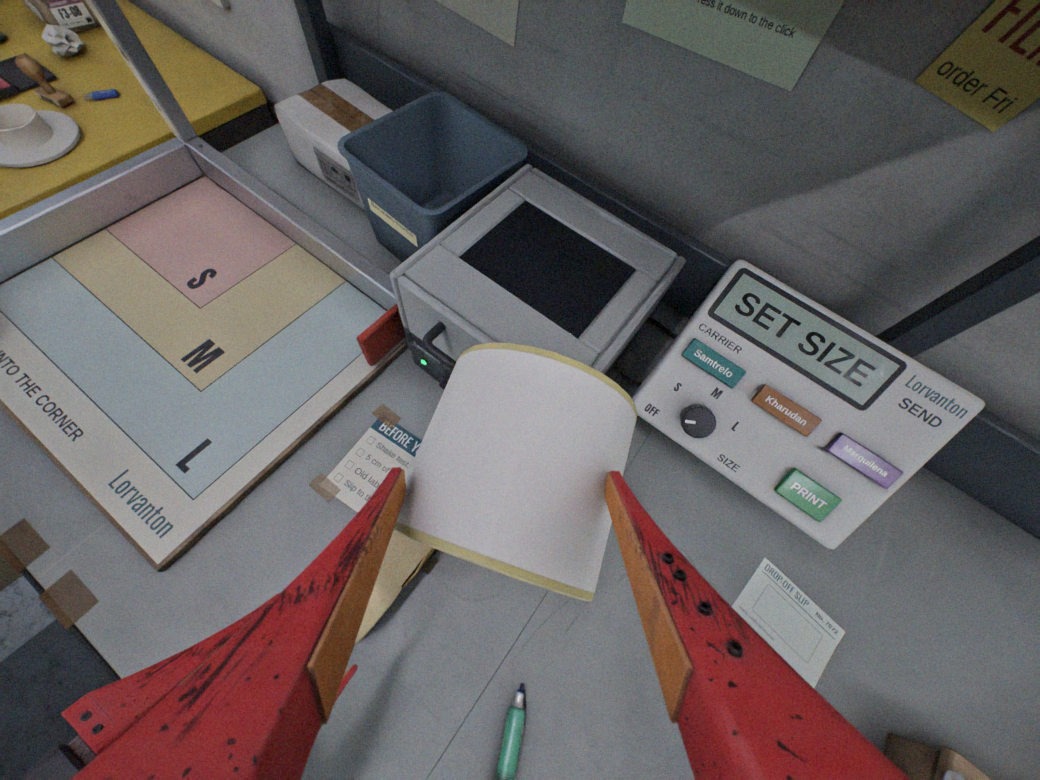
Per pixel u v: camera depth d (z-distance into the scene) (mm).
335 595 96
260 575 418
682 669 85
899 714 425
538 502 138
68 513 424
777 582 466
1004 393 464
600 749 386
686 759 390
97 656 377
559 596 438
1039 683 451
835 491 373
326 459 474
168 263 551
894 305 470
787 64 381
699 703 79
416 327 434
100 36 948
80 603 392
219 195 611
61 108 836
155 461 443
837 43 353
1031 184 342
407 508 148
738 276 376
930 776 365
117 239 559
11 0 970
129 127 833
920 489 538
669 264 423
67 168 771
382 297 532
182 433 458
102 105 852
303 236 552
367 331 465
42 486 432
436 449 155
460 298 376
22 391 459
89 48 926
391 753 369
